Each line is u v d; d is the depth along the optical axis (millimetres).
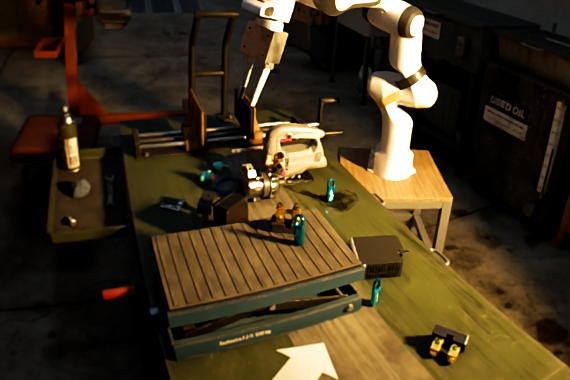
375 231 1221
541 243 2124
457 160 2685
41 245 1447
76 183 1137
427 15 2881
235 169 1408
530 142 2218
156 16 5397
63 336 1094
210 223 1118
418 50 1611
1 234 1410
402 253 1093
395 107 1704
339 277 861
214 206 1025
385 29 1488
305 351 780
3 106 2412
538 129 2180
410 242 1193
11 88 2683
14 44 3455
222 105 1755
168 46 4314
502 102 2370
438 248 1686
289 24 4956
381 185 1666
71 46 2128
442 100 2930
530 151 2217
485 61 2578
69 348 1060
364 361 781
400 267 1043
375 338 846
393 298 973
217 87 3513
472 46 2563
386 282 1024
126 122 1553
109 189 1205
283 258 867
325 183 1427
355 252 1052
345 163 1788
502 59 2432
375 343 832
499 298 1719
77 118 1749
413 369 777
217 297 722
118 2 2118
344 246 940
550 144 2117
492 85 2428
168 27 4991
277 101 3447
